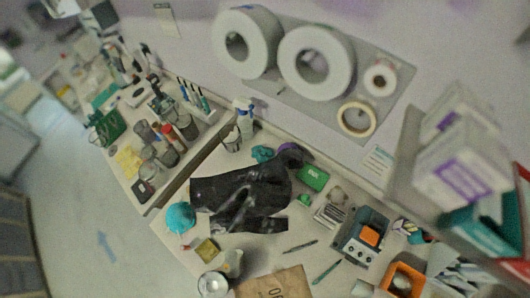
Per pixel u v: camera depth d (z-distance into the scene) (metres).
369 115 0.356
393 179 0.218
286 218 0.567
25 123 2.184
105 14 0.725
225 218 0.577
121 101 0.942
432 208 0.189
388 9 0.199
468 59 0.157
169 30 0.622
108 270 1.179
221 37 0.375
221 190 0.624
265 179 0.627
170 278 1.194
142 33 0.797
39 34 1.362
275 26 0.330
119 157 0.731
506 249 0.106
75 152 1.896
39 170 1.780
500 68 0.127
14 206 1.180
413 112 0.276
